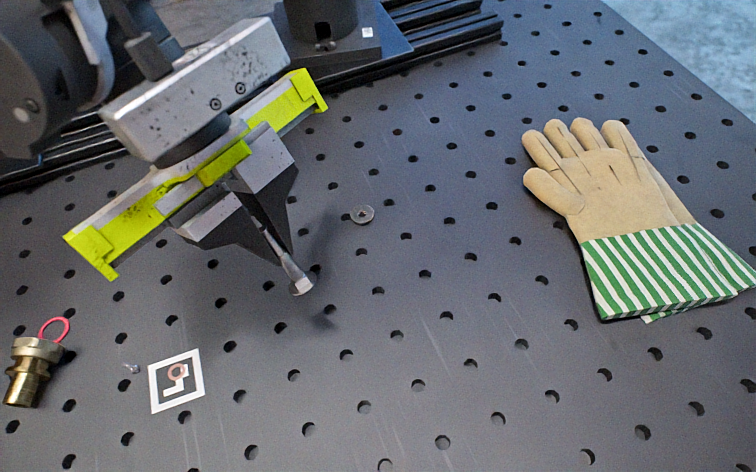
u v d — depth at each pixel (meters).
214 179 0.279
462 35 0.640
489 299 0.465
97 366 0.449
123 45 0.243
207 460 0.394
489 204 0.518
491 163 0.545
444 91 0.620
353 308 0.459
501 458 0.375
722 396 0.386
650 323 0.425
